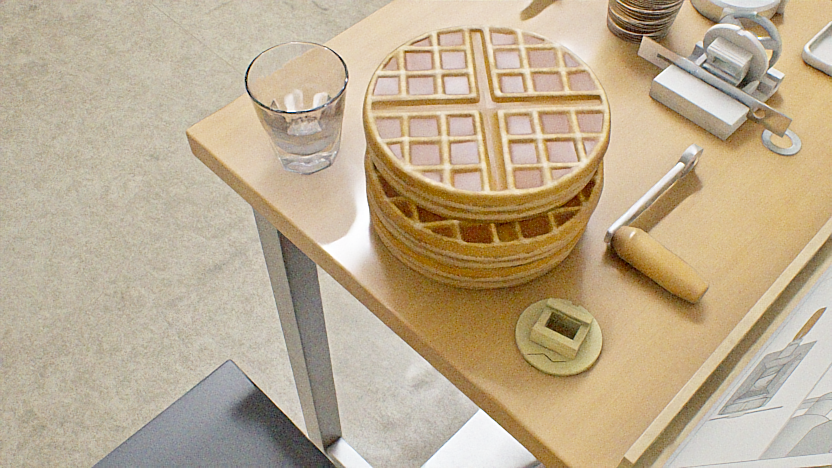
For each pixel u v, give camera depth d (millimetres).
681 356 575
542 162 534
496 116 561
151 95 1958
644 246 600
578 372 564
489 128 558
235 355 1547
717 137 700
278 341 1566
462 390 585
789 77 746
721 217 649
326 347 1024
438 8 799
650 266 597
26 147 1855
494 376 564
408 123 556
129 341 1563
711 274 616
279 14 2141
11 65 2016
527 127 555
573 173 528
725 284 611
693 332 586
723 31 693
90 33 2089
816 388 450
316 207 651
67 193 1777
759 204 657
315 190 661
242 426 819
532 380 563
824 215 651
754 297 605
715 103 697
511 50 600
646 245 600
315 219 644
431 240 544
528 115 561
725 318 594
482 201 519
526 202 522
